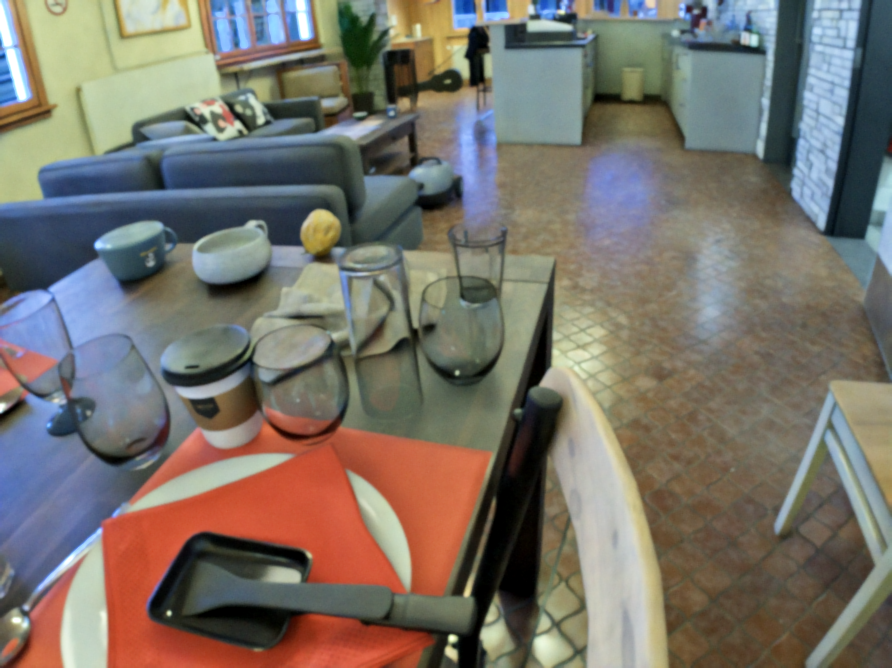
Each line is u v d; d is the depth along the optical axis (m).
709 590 1.097
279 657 0.313
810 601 1.020
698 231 2.856
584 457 0.369
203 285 0.848
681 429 1.560
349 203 2.059
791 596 1.041
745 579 1.104
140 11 3.850
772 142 3.957
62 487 0.468
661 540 1.235
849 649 0.903
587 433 0.374
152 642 0.319
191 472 0.449
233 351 0.468
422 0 8.967
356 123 4.163
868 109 2.308
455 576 0.374
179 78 4.291
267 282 0.834
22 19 2.845
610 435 0.355
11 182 3.045
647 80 6.879
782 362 1.785
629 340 1.995
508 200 3.502
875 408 0.896
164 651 0.314
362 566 0.359
